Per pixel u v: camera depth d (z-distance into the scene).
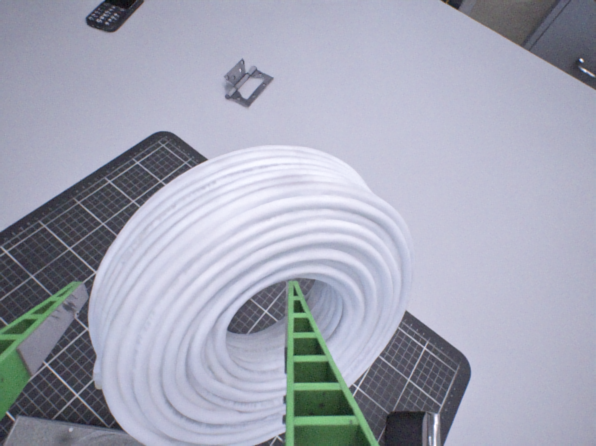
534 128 0.759
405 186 0.606
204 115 0.601
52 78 0.579
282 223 0.138
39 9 0.654
